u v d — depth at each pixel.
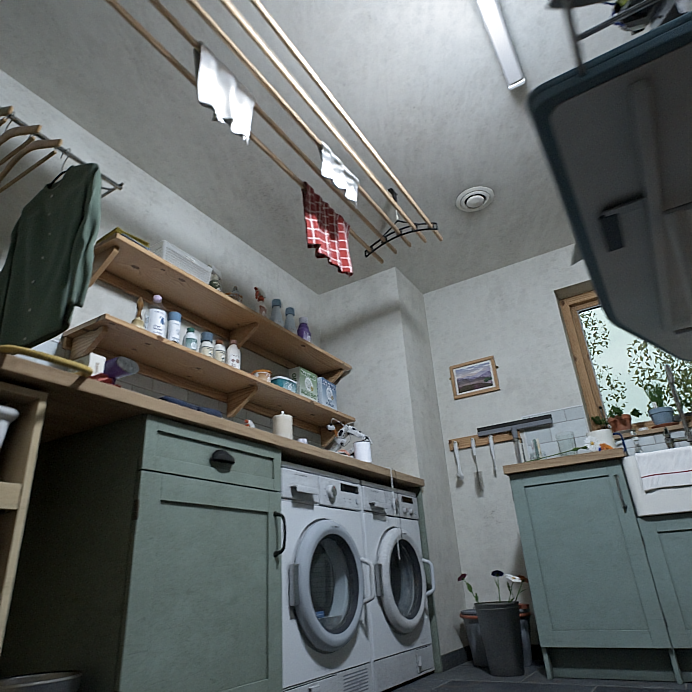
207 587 1.492
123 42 2.001
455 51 2.111
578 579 2.304
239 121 1.818
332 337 3.619
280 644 1.669
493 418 3.314
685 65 0.531
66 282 1.541
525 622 2.676
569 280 3.339
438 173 2.738
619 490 2.282
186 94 2.221
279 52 2.071
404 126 2.442
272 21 1.656
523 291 3.479
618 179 0.680
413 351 3.402
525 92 2.310
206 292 2.434
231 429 1.704
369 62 2.133
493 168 2.728
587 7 1.981
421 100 2.316
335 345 3.583
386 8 1.938
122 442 1.475
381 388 3.280
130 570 1.300
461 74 2.209
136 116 2.309
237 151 2.524
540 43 2.102
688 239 0.710
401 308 3.420
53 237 1.690
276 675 1.620
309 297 3.690
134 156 2.517
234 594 1.571
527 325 3.390
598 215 0.747
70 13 1.893
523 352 3.347
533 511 2.487
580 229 0.779
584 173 0.666
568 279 3.345
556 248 3.439
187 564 1.454
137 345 2.100
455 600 2.939
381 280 3.552
